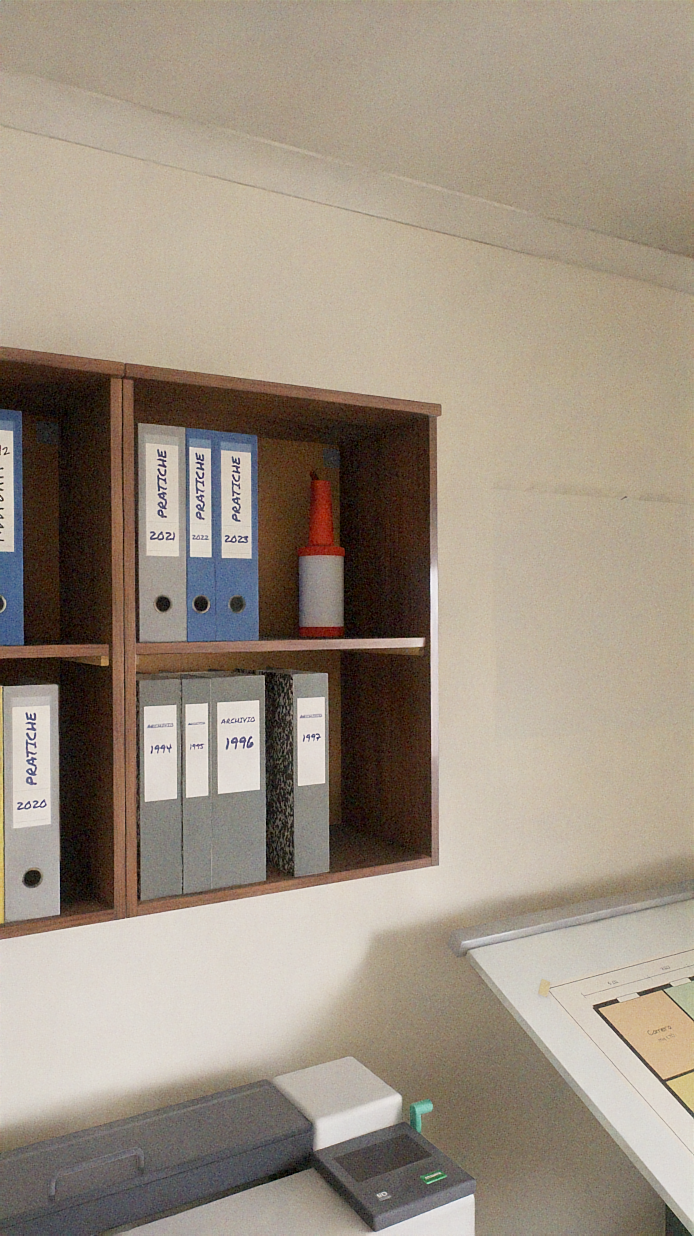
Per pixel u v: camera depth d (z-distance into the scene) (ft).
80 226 5.757
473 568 7.278
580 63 5.303
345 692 6.605
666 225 7.524
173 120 5.837
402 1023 6.960
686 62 5.299
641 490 8.197
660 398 8.312
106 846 4.852
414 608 5.856
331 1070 5.936
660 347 8.311
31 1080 5.626
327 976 6.640
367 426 5.996
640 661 8.197
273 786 5.528
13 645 4.567
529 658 7.564
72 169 5.732
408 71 5.371
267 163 6.299
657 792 8.308
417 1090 7.029
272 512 6.393
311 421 5.831
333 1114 5.417
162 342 6.020
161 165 6.014
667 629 8.366
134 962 5.940
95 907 4.772
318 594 6.039
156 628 4.924
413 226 6.985
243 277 6.301
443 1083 7.149
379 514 6.200
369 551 6.312
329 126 5.970
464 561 7.234
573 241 7.666
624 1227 8.119
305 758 5.338
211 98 5.639
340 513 6.645
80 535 5.247
